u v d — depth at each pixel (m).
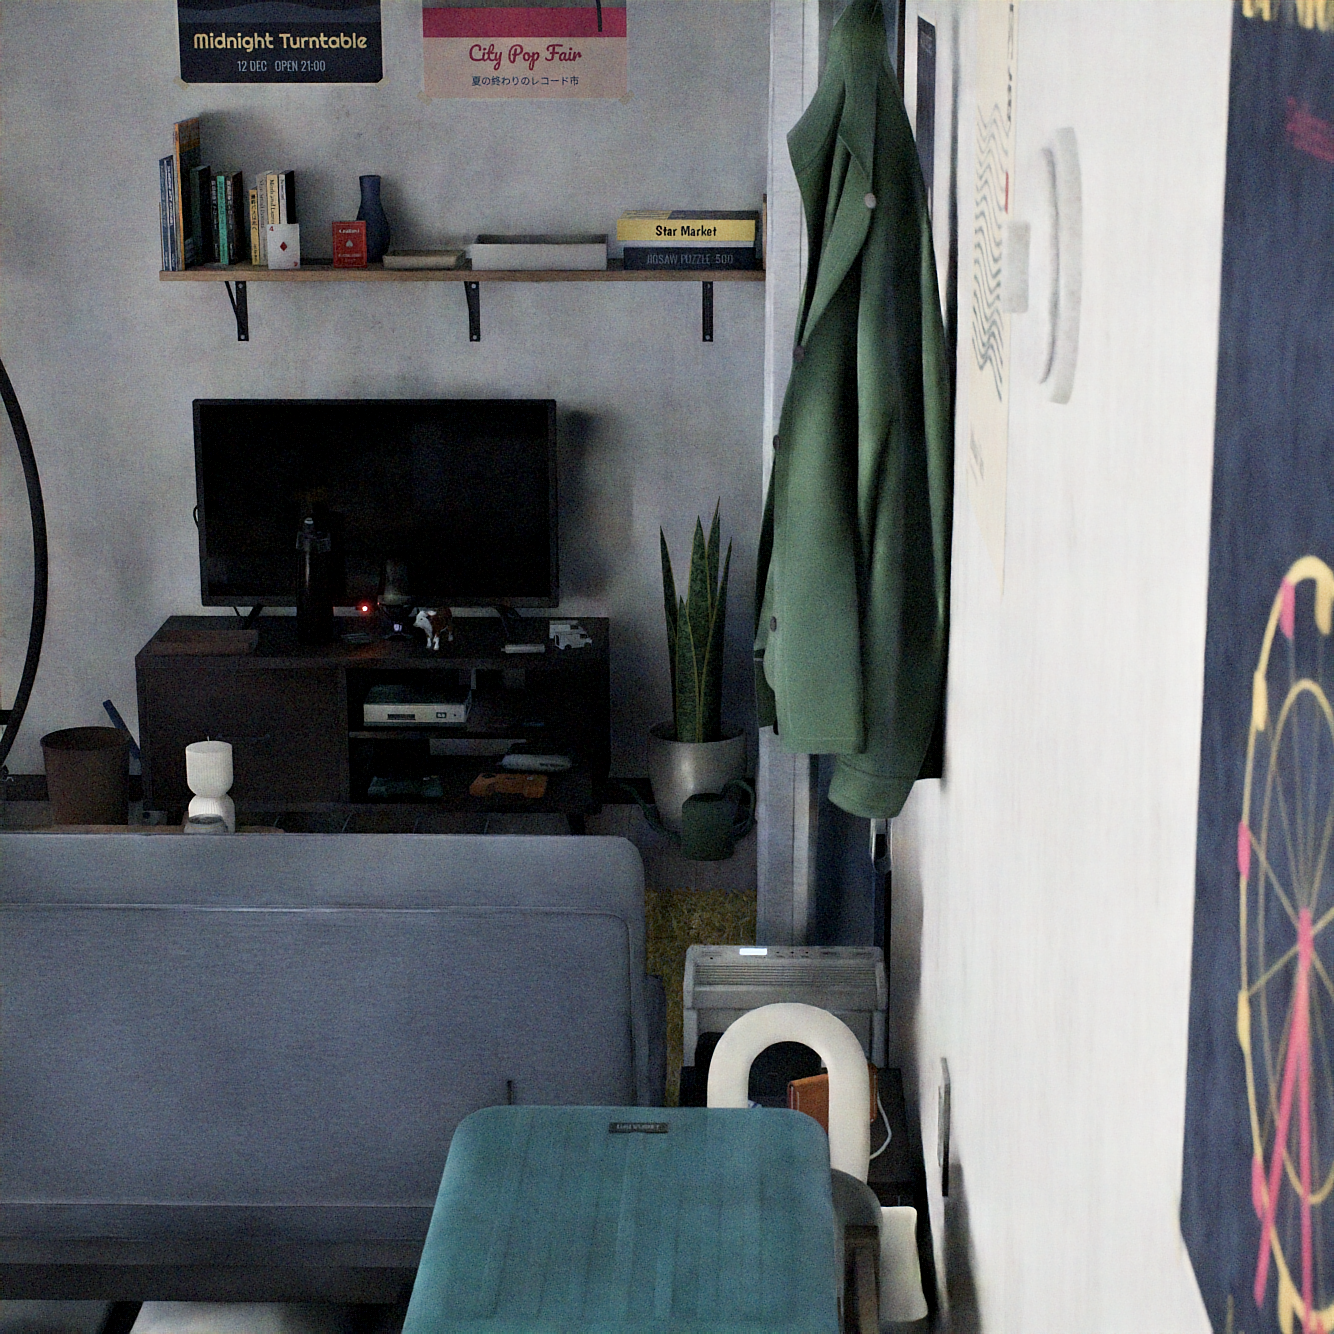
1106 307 1.547
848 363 2.814
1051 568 1.838
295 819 6.035
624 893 3.172
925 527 2.867
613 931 3.159
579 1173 2.597
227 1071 3.281
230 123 5.800
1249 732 1.077
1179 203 1.274
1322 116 0.941
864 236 2.753
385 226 5.764
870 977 3.838
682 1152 2.637
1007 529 2.176
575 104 5.769
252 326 5.903
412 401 5.744
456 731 5.711
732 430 5.925
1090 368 1.622
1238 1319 1.097
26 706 5.854
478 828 5.970
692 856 5.757
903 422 2.843
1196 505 1.219
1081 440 1.666
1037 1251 1.915
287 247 5.674
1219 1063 1.145
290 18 5.743
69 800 5.755
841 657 2.837
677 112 5.766
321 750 5.719
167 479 5.990
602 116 5.773
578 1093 3.284
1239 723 1.100
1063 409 1.768
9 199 5.853
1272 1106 1.025
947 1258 2.853
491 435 5.754
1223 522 1.140
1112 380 1.518
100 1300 3.577
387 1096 3.295
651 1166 2.611
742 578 6.004
